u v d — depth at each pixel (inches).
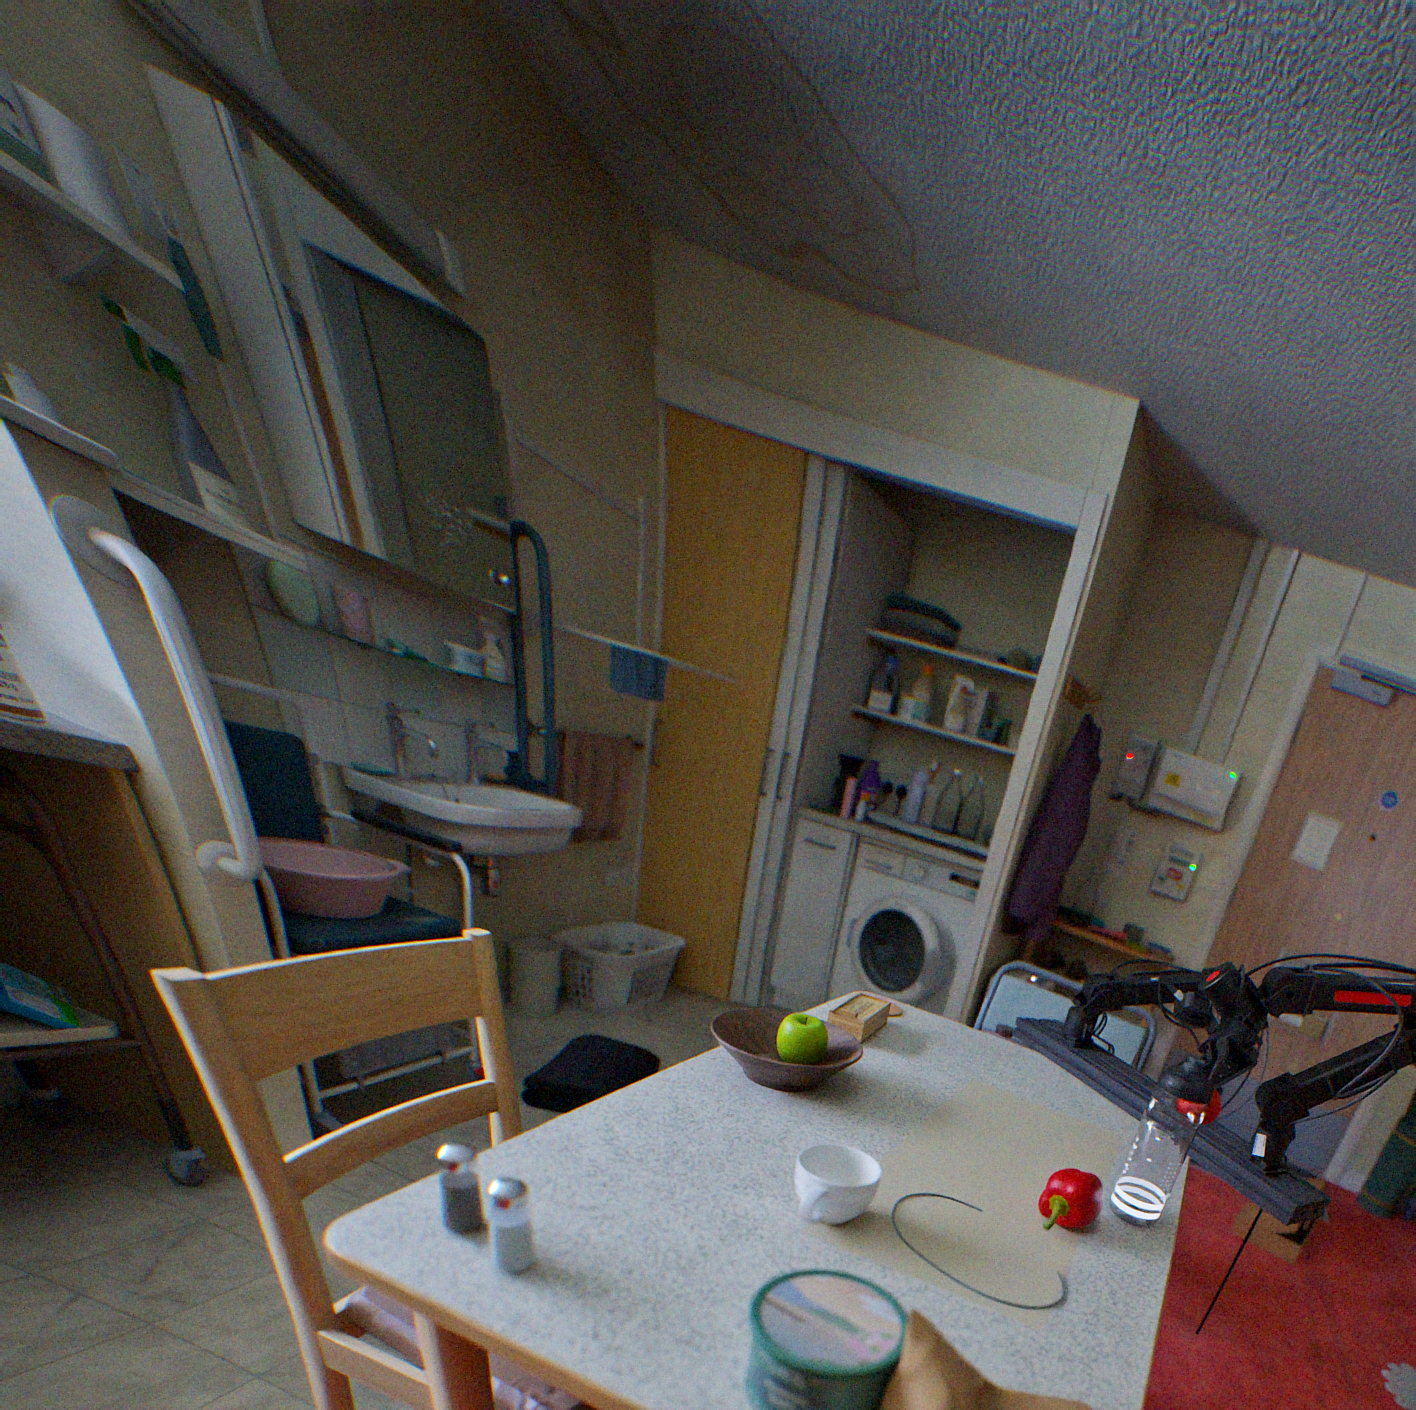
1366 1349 99.15
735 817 118.56
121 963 55.86
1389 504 84.99
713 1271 29.40
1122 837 128.70
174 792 48.46
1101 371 79.81
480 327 75.71
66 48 54.49
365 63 65.77
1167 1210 45.34
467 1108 41.93
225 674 66.79
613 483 92.48
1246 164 55.13
